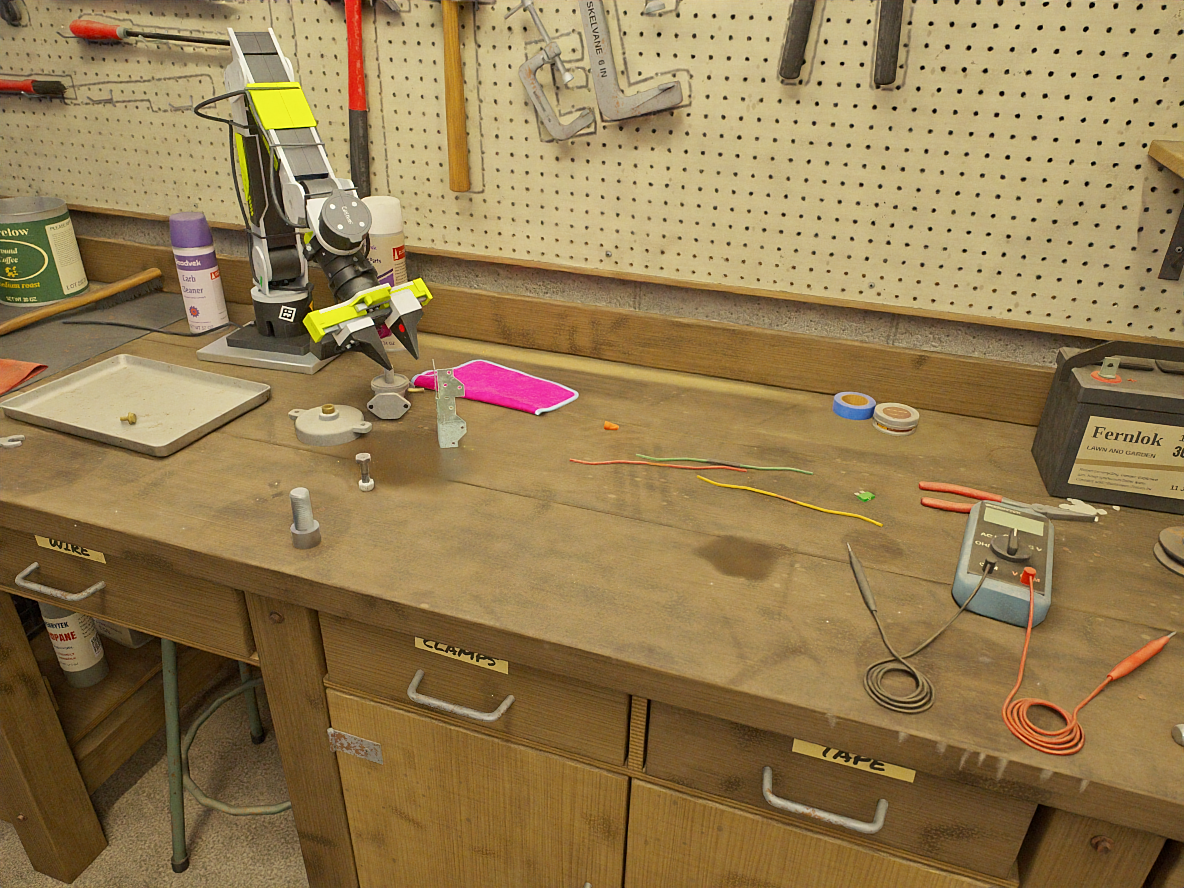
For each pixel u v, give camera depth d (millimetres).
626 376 1355
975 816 768
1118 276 1123
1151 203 1074
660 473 1084
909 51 1085
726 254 1282
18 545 1081
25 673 1353
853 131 1149
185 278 1424
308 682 1009
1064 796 689
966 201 1142
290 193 1102
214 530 947
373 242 1335
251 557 904
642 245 1319
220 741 1817
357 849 1146
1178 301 1113
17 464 1064
